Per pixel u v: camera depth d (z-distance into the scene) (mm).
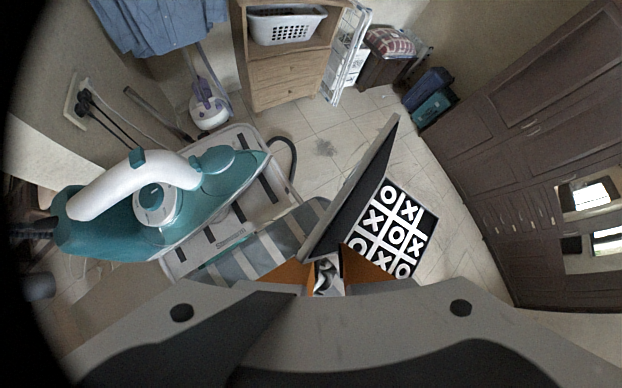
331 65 1338
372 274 73
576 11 491
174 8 244
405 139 1772
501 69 1312
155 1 177
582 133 666
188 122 892
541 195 1083
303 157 1231
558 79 665
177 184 130
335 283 255
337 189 1262
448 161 1722
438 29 1536
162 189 132
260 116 1147
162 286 147
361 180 87
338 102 1558
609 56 326
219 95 918
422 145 1864
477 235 1803
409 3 1314
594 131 589
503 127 1142
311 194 1165
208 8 340
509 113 1055
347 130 1488
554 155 893
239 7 448
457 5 1228
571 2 478
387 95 1886
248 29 738
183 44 375
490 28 1157
